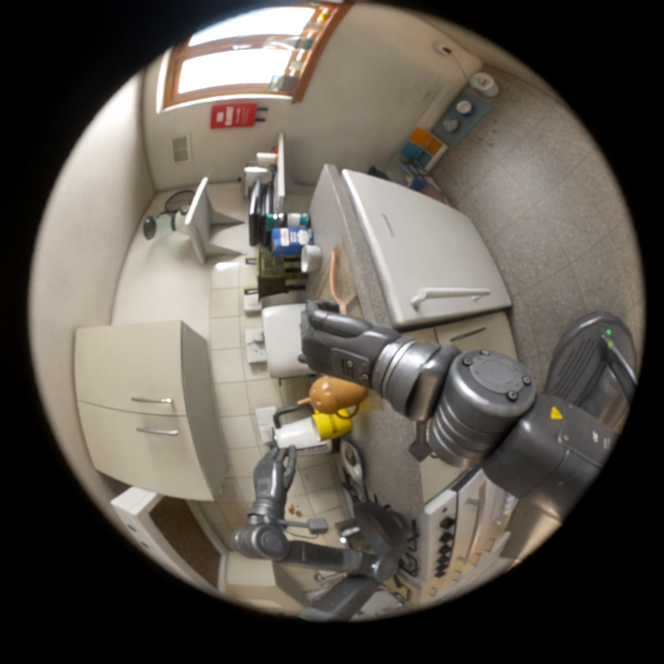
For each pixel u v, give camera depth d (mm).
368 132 953
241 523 425
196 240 697
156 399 331
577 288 340
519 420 62
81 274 259
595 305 241
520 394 67
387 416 319
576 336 270
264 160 727
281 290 771
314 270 622
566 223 330
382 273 417
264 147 930
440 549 162
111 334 333
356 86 590
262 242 903
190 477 301
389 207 522
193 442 361
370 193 518
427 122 827
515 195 557
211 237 912
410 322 384
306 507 577
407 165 979
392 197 558
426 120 811
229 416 655
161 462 276
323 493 635
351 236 411
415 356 127
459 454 85
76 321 233
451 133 755
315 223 635
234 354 760
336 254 478
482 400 74
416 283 430
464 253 609
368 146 1073
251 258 769
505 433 66
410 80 505
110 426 216
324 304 241
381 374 141
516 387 72
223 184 1078
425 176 945
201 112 487
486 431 70
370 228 449
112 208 398
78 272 235
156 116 302
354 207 500
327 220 527
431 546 173
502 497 277
